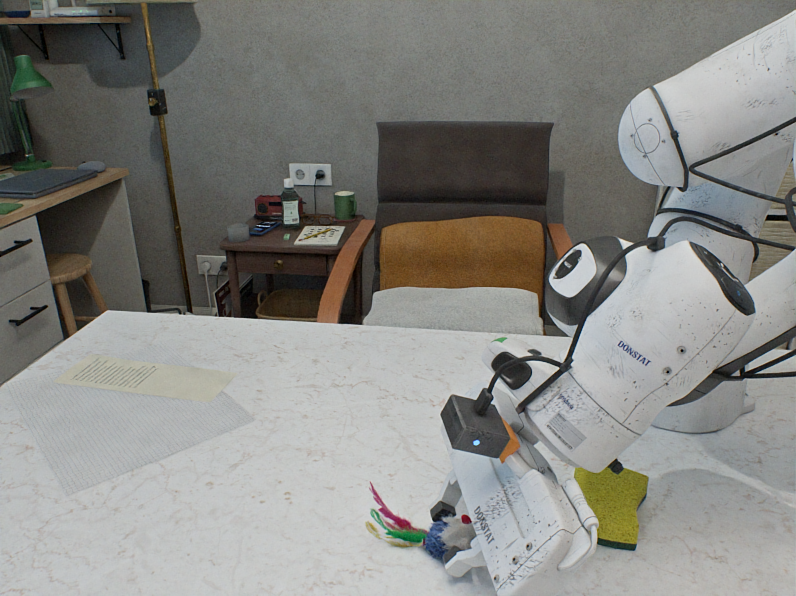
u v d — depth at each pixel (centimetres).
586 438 49.5
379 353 95.6
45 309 212.2
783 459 71.7
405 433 77.0
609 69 233.0
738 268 70.7
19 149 264.7
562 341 98.4
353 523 63.4
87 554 60.1
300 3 240.3
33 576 57.8
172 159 270.8
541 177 215.3
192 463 72.3
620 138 66.5
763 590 55.4
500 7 230.7
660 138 61.8
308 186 266.3
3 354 195.0
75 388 87.3
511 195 215.9
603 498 62.0
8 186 217.3
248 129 261.1
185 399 84.3
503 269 209.3
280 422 79.4
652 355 47.3
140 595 55.7
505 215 215.4
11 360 198.3
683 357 47.0
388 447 74.5
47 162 257.5
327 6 239.2
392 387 86.7
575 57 233.2
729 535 61.3
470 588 56.0
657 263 49.9
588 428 49.3
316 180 263.9
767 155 67.7
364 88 248.3
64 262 247.1
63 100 268.2
